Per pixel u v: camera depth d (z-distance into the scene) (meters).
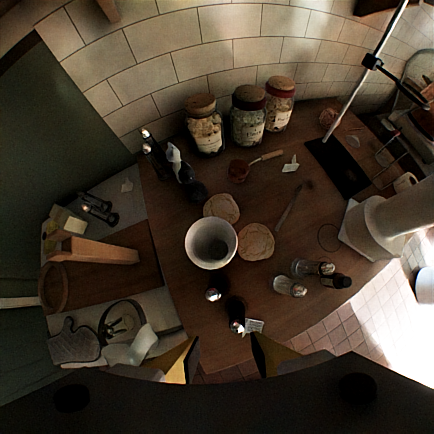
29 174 0.248
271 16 0.193
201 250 0.277
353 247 0.297
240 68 0.304
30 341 0.461
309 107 0.469
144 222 0.364
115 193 0.415
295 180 0.365
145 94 0.276
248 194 0.357
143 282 0.315
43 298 0.287
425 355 0.644
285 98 0.311
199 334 0.263
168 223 0.343
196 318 0.274
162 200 0.363
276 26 0.216
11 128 0.144
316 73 0.367
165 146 0.424
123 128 0.322
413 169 0.368
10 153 0.175
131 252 0.309
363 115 0.665
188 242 0.224
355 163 0.365
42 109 0.169
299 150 0.397
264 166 0.382
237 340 0.256
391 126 0.192
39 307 0.652
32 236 0.418
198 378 0.850
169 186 0.375
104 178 0.434
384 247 0.226
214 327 0.267
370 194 0.344
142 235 0.353
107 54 0.164
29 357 0.394
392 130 0.191
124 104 0.271
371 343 0.825
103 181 0.436
